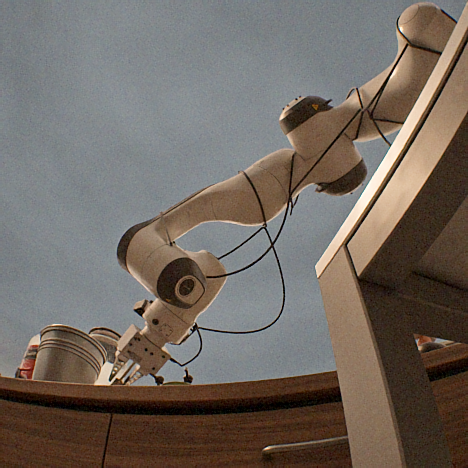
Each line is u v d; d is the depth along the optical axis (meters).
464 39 0.165
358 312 0.211
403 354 0.187
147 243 0.636
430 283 0.270
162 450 0.447
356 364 0.194
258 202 0.682
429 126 0.192
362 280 0.229
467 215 0.242
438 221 0.201
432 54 0.437
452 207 0.194
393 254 0.216
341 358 0.211
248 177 0.694
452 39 0.175
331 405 0.470
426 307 0.247
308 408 0.473
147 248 0.628
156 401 0.506
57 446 0.454
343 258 0.250
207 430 0.469
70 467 0.423
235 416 0.482
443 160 0.176
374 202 0.236
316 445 0.389
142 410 0.525
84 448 0.452
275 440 0.441
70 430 0.479
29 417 0.499
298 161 0.712
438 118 0.184
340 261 0.253
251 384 0.509
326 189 0.716
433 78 0.192
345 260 0.246
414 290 0.251
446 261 0.269
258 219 0.705
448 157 0.175
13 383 0.546
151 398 0.510
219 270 0.689
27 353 1.032
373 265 0.221
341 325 0.225
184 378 1.060
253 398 0.493
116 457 0.440
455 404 0.415
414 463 0.128
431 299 0.251
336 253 0.264
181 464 0.427
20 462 0.423
